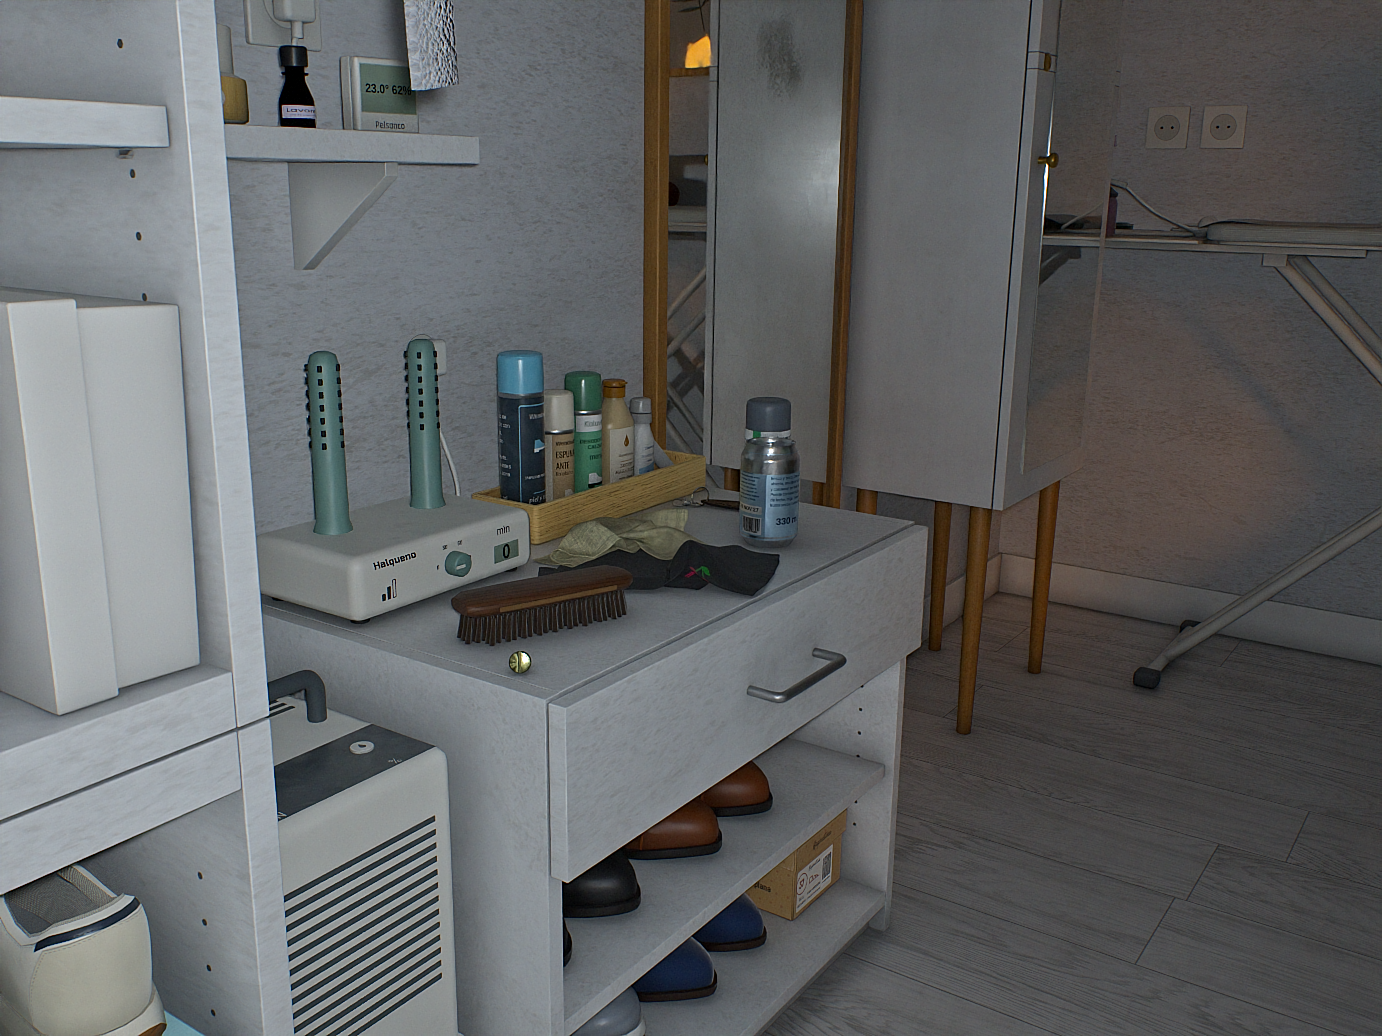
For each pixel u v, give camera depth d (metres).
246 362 1.231
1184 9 2.589
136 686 0.691
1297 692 2.479
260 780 0.741
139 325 0.655
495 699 1.030
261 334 1.240
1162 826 1.953
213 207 0.657
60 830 0.642
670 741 1.124
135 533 0.672
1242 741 2.257
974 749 2.212
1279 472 2.669
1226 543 2.759
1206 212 2.645
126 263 0.690
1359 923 1.702
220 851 0.759
